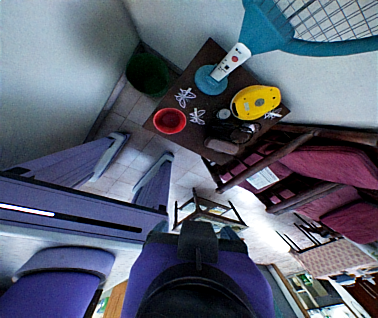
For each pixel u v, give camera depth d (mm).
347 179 558
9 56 309
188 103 430
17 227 227
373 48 113
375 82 249
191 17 346
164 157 989
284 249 2886
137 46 686
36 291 199
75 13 357
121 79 771
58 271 232
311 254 1689
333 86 308
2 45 287
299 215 2056
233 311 52
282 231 2344
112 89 784
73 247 257
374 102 290
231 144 483
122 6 457
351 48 123
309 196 739
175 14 367
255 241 2503
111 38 515
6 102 371
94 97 693
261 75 414
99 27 442
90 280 241
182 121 407
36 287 203
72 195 332
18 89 373
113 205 366
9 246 240
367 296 2118
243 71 390
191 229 100
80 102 630
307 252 1728
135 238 311
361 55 221
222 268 79
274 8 134
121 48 600
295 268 3901
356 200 1121
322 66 277
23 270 222
